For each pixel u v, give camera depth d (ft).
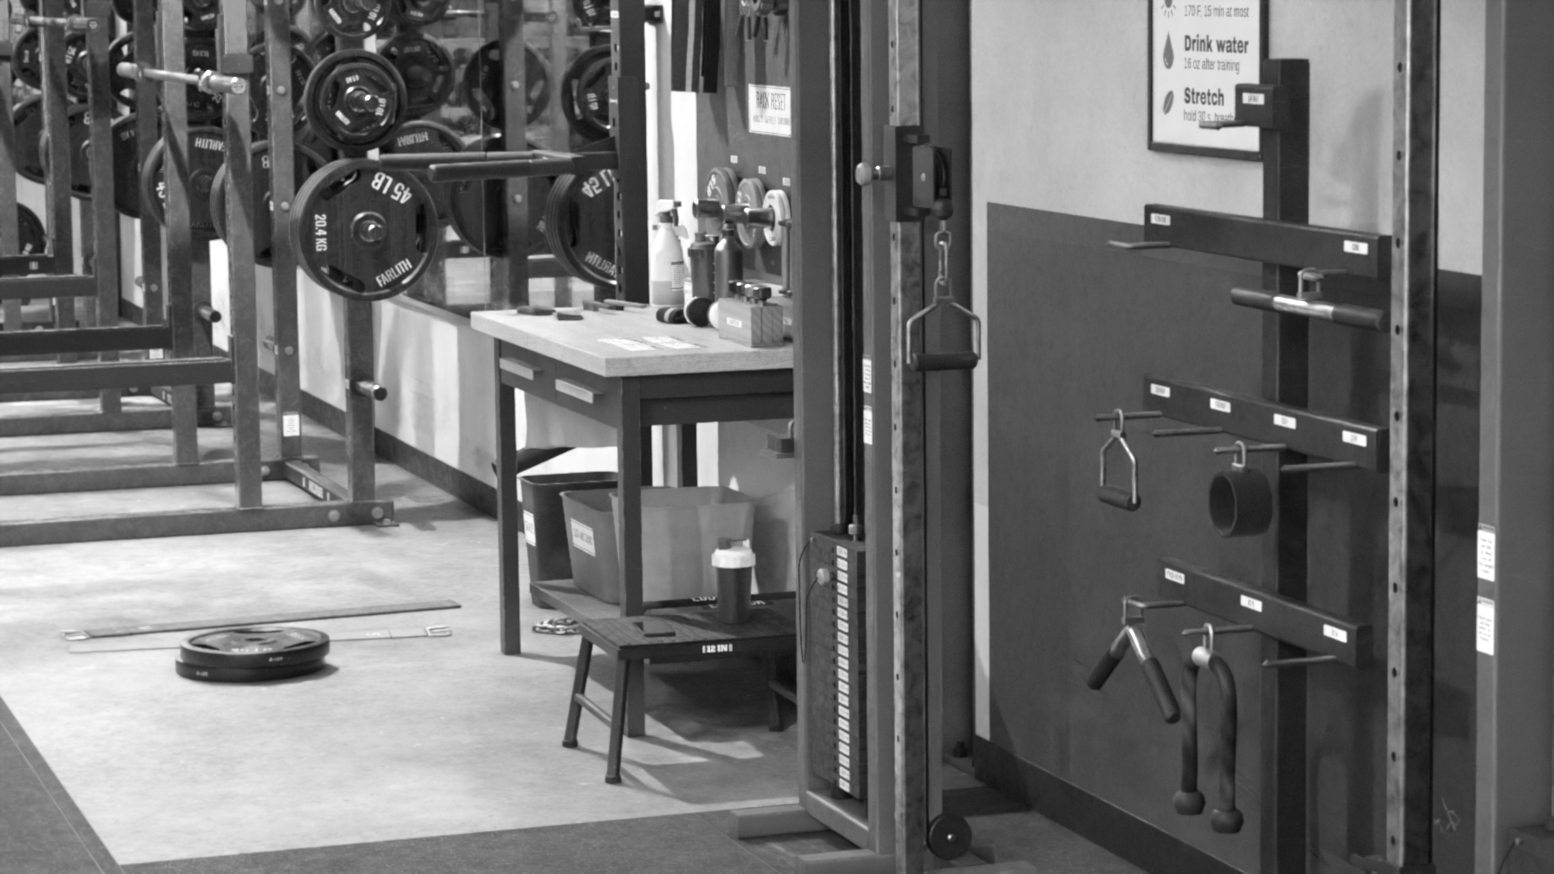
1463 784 19.953
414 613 33.877
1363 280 20.726
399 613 33.887
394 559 36.989
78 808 26.151
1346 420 19.105
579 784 26.708
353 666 31.339
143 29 50.935
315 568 36.494
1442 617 20.073
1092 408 24.402
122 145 51.333
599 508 31.714
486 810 25.922
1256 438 20.042
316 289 47.953
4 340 41.658
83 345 41.954
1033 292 25.248
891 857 23.841
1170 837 23.563
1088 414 24.470
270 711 29.482
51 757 27.862
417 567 36.477
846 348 24.976
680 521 29.363
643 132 33.158
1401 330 16.647
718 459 32.137
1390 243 18.647
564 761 27.488
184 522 38.655
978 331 22.258
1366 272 18.751
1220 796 20.001
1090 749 24.736
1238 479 19.538
